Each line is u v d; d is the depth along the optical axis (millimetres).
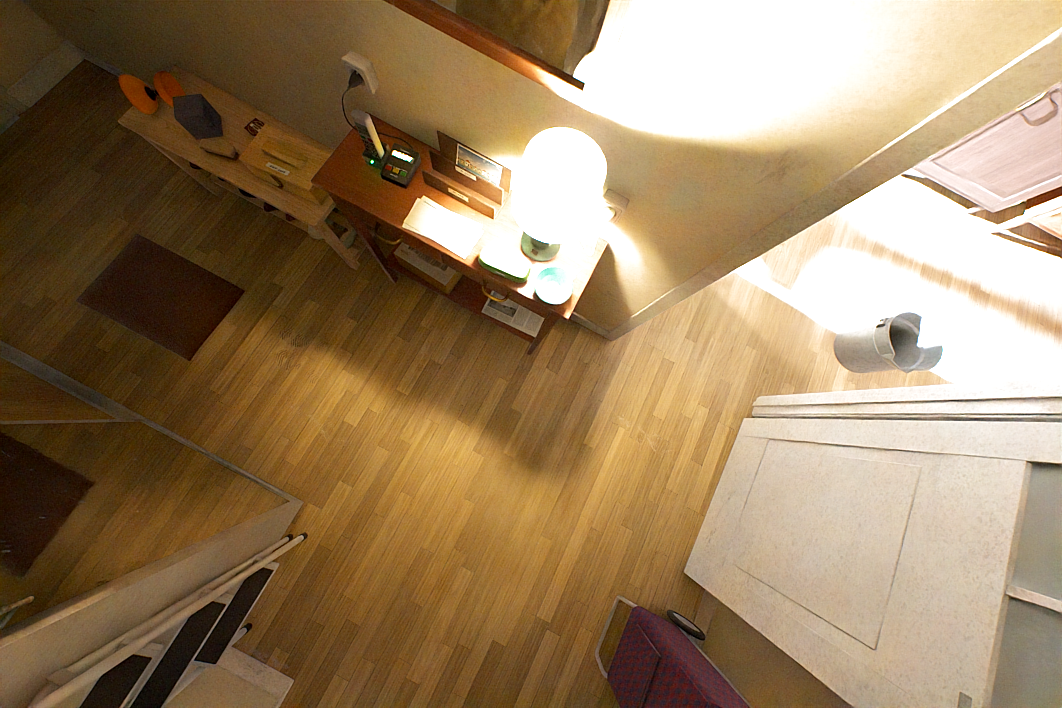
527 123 859
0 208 1679
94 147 1787
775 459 1539
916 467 1053
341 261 1808
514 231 1070
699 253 977
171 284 1685
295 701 1424
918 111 503
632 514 1713
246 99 1439
